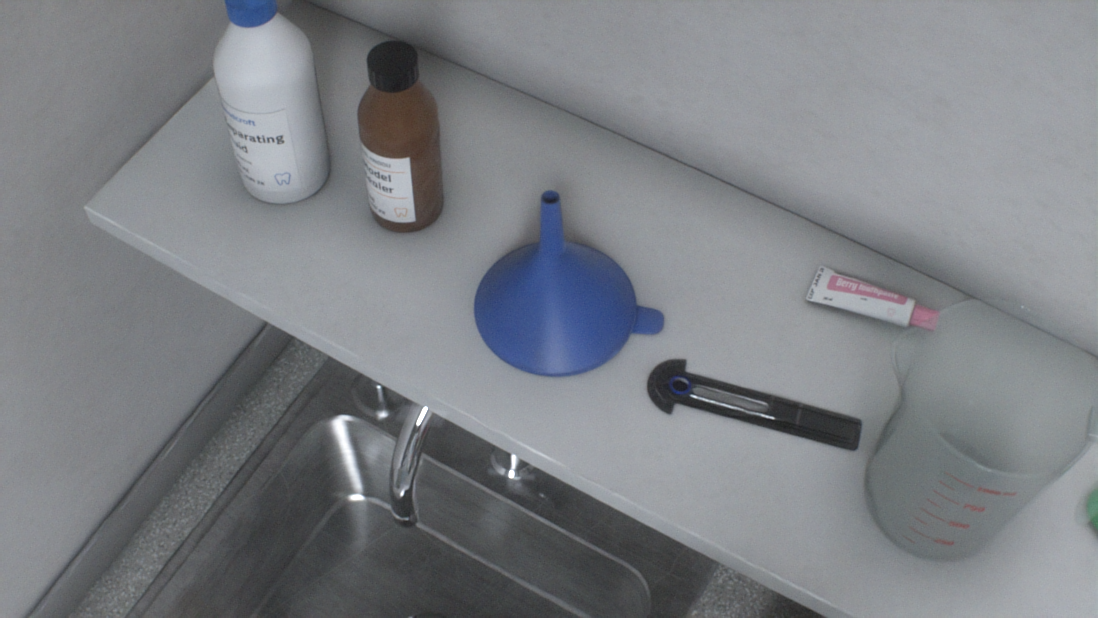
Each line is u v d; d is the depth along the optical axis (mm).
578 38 904
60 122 911
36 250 952
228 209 908
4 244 912
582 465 796
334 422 1380
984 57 721
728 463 800
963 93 751
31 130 884
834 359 848
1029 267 830
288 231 898
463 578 1450
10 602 1130
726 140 903
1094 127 712
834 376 840
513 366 837
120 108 972
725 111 881
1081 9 657
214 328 1278
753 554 763
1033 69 707
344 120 962
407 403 1388
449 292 871
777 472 797
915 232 868
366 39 1015
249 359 1358
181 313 1204
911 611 742
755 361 845
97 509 1214
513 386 829
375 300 865
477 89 984
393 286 872
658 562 1286
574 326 822
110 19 909
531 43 936
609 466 796
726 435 812
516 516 1337
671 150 945
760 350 850
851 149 842
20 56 836
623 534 1304
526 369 833
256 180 889
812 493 788
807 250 901
